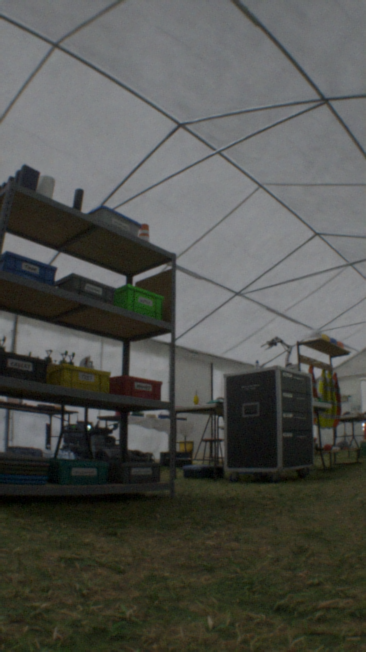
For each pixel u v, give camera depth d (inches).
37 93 127.05
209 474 152.19
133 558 38.09
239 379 138.54
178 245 218.52
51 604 23.18
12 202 83.10
